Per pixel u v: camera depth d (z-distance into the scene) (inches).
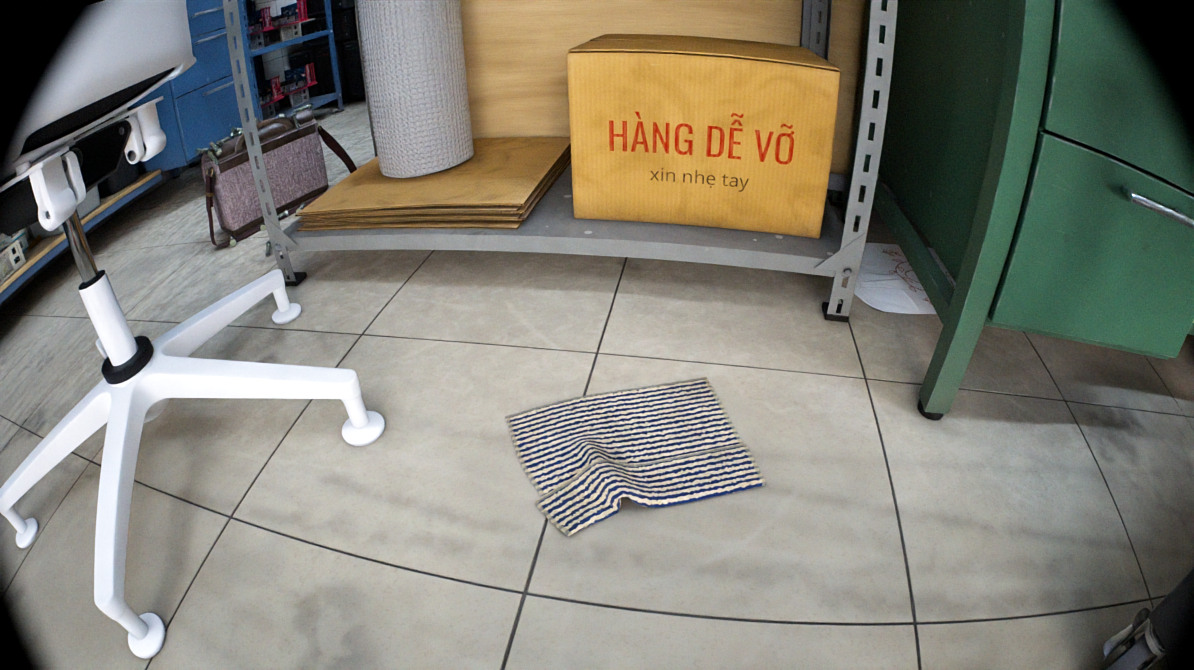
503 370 32.10
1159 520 20.11
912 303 37.31
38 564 18.93
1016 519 22.18
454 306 37.63
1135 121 14.72
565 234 35.81
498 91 48.63
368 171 44.55
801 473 25.62
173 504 23.76
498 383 31.21
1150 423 26.23
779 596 20.66
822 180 32.77
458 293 38.97
